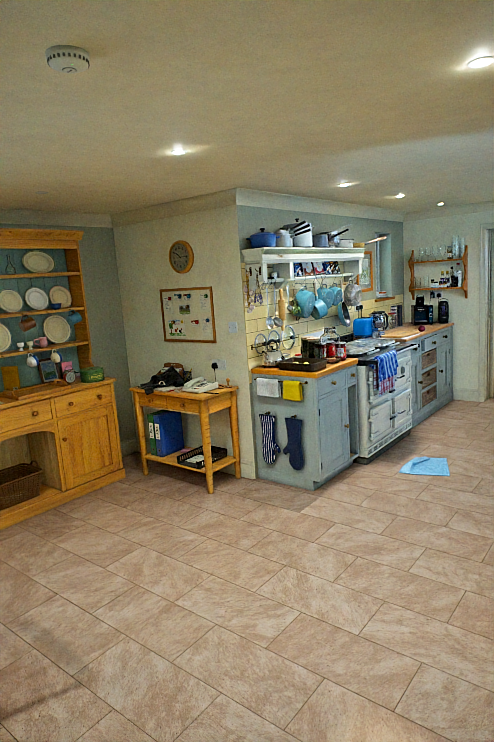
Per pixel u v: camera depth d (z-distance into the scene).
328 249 4.493
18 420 3.660
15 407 3.638
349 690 2.021
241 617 2.498
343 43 1.469
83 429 4.091
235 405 4.118
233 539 3.251
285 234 3.984
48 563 3.117
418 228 6.155
